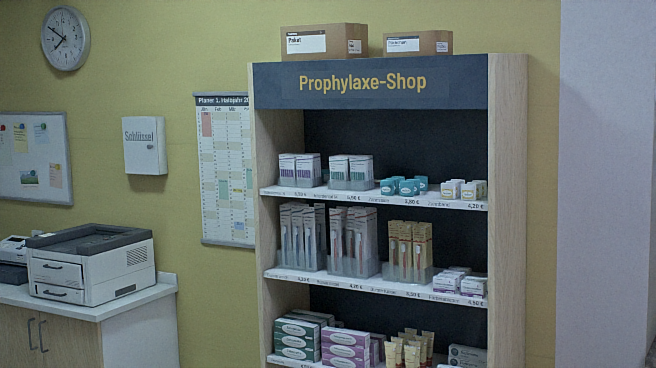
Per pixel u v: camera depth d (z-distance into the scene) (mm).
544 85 2420
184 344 3412
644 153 2295
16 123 3777
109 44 3387
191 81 3172
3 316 3323
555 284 2494
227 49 3052
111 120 3449
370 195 2453
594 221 2400
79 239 3362
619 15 2276
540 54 2413
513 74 2308
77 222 3668
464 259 2634
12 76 3763
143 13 3257
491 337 2284
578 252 2440
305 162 2642
